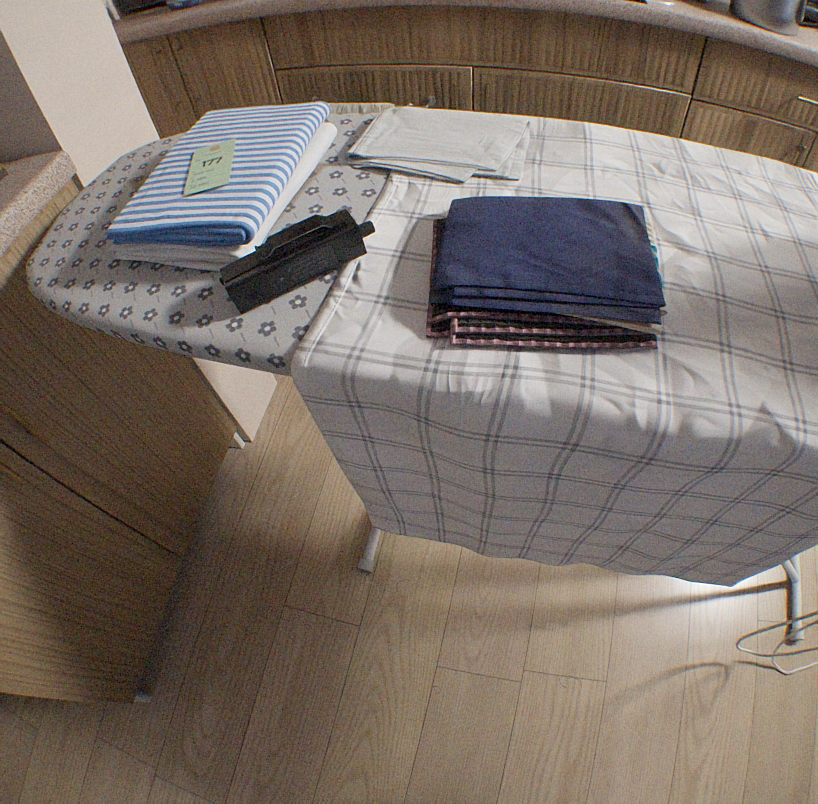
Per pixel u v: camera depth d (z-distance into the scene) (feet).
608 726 2.937
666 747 2.788
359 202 1.487
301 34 3.220
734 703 2.869
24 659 1.977
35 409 2.047
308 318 1.236
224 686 3.279
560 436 1.078
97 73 1.937
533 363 1.091
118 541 2.760
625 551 1.681
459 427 1.144
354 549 3.826
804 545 1.318
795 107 2.662
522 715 3.054
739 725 2.772
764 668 2.965
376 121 1.697
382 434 1.338
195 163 1.422
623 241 1.175
